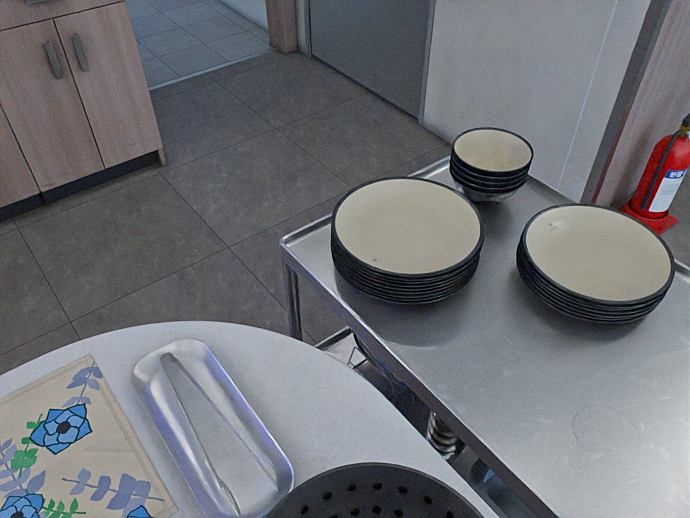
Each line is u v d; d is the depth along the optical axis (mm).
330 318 1972
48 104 2135
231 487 631
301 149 2698
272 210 2382
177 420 689
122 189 2484
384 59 2867
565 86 2106
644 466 701
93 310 2000
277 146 2716
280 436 675
